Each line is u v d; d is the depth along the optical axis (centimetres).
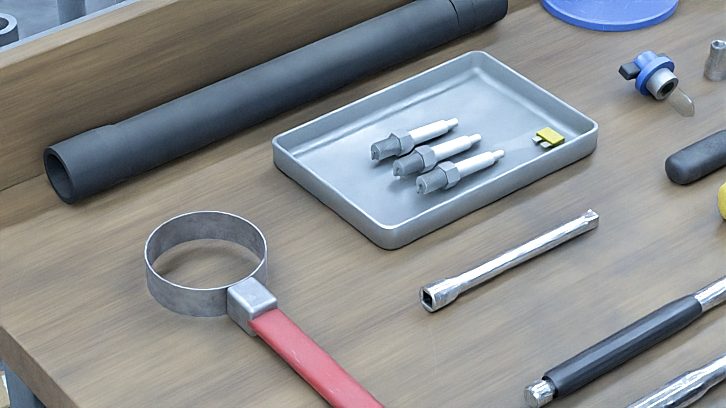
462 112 137.6
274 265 123.6
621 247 124.7
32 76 127.5
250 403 112.7
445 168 128.8
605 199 129.1
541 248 123.4
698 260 123.5
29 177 131.7
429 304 119.4
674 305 116.9
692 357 115.6
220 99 133.3
